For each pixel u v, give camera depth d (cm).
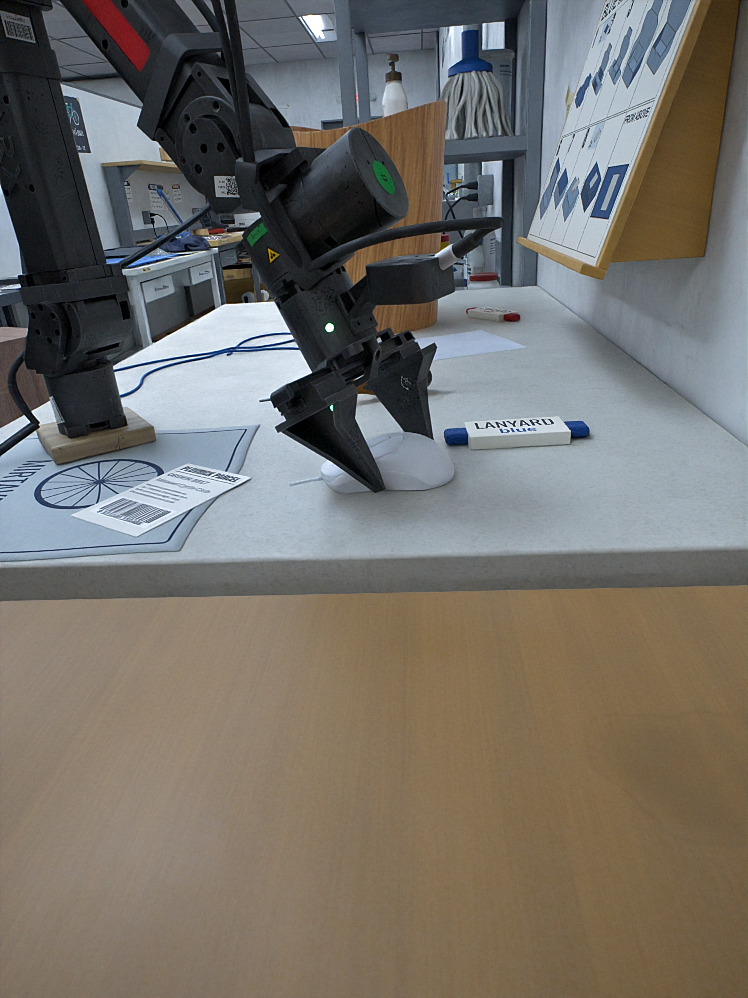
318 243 43.6
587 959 18.5
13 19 48.2
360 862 21.7
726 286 56.6
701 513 42.6
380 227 43.0
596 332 96.2
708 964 18.2
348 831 22.8
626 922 19.4
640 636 31.5
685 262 65.3
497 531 42.1
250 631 34.0
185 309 615.8
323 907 20.4
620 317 87.6
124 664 32.1
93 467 57.8
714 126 56.2
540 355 85.4
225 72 44.0
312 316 45.6
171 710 29.0
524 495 46.8
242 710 28.7
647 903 19.9
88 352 60.1
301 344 47.2
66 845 23.0
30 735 28.1
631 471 49.4
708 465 49.5
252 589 41.9
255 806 24.0
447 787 24.2
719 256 57.8
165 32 42.3
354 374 48.1
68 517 48.4
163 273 385.1
